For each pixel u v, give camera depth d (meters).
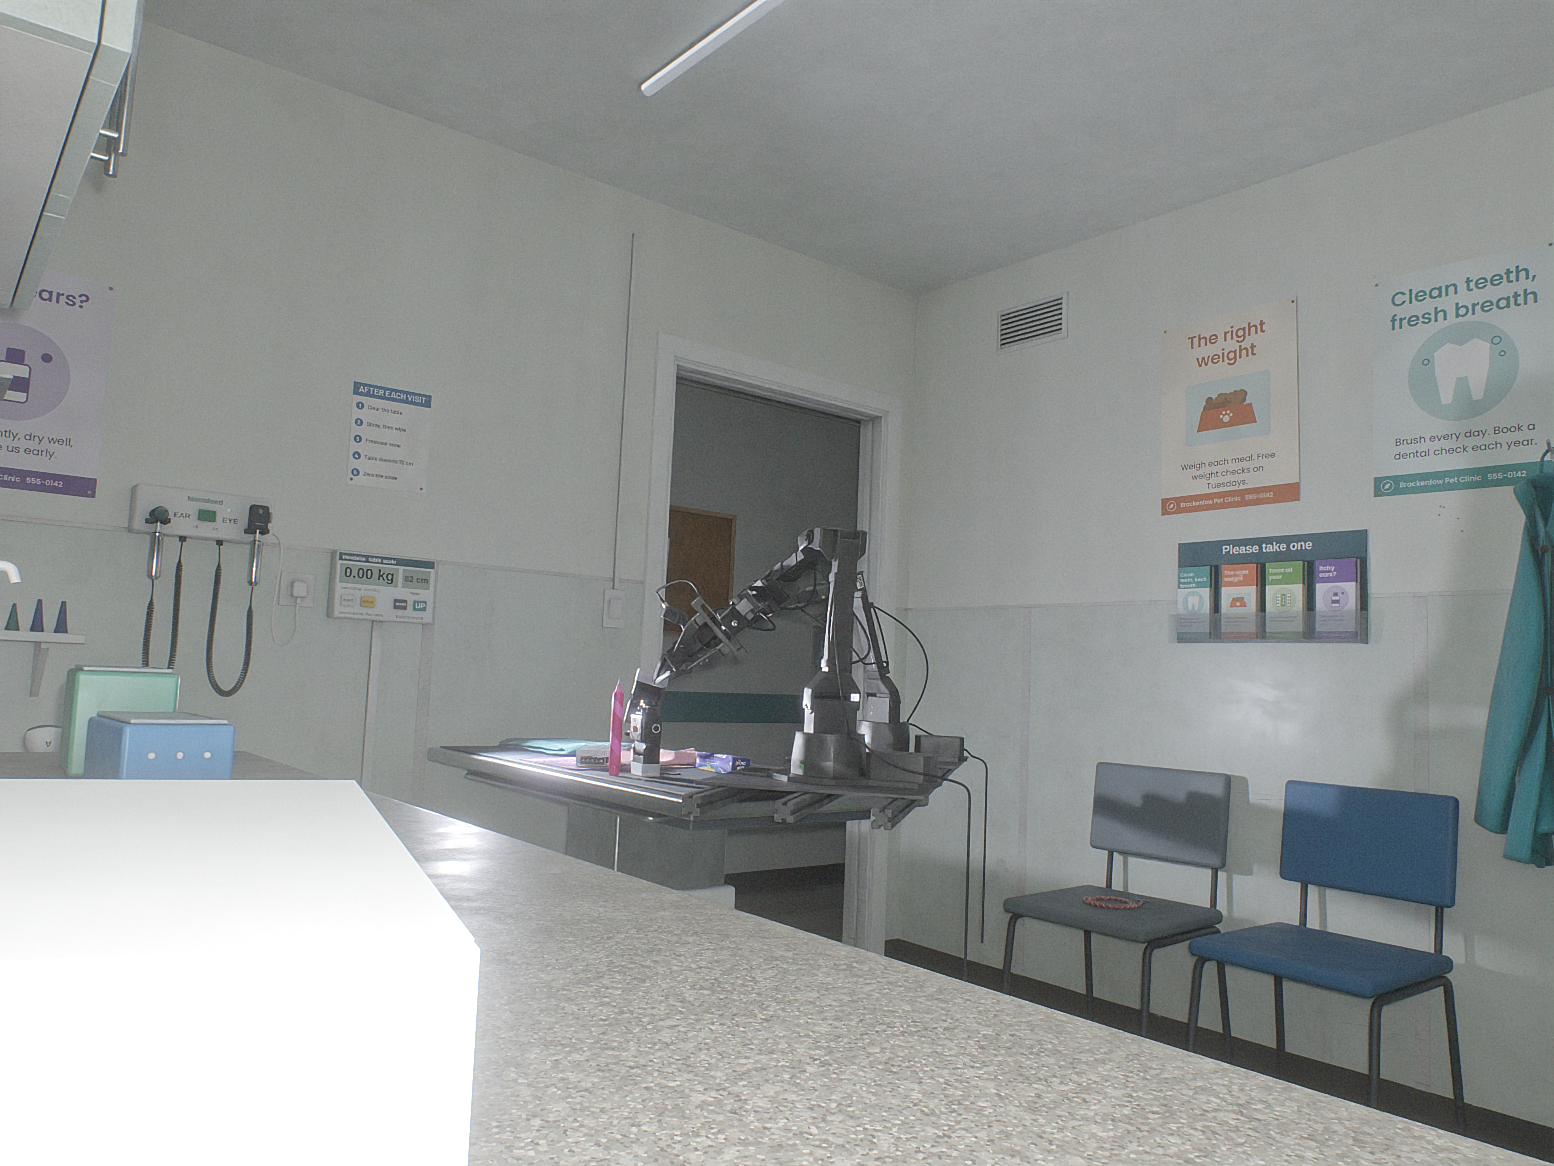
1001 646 3.733
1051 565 3.602
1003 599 3.746
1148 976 2.682
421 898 0.199
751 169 3.211
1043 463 3.665
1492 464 2.610
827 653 1.926
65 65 0.720
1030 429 3.720
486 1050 0.349
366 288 2.868
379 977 0.165
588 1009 0.396
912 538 4.109
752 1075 0.338
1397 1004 2.667
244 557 2.650
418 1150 0.165
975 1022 0.400
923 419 4.120
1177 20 2.401
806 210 3.478
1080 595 3.503
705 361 3.538
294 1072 0.158
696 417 5.145
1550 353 2.534
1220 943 2.540
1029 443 3.718
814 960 0.480
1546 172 2.575
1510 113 2.646
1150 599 3.306
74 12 0.685
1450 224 2.734
